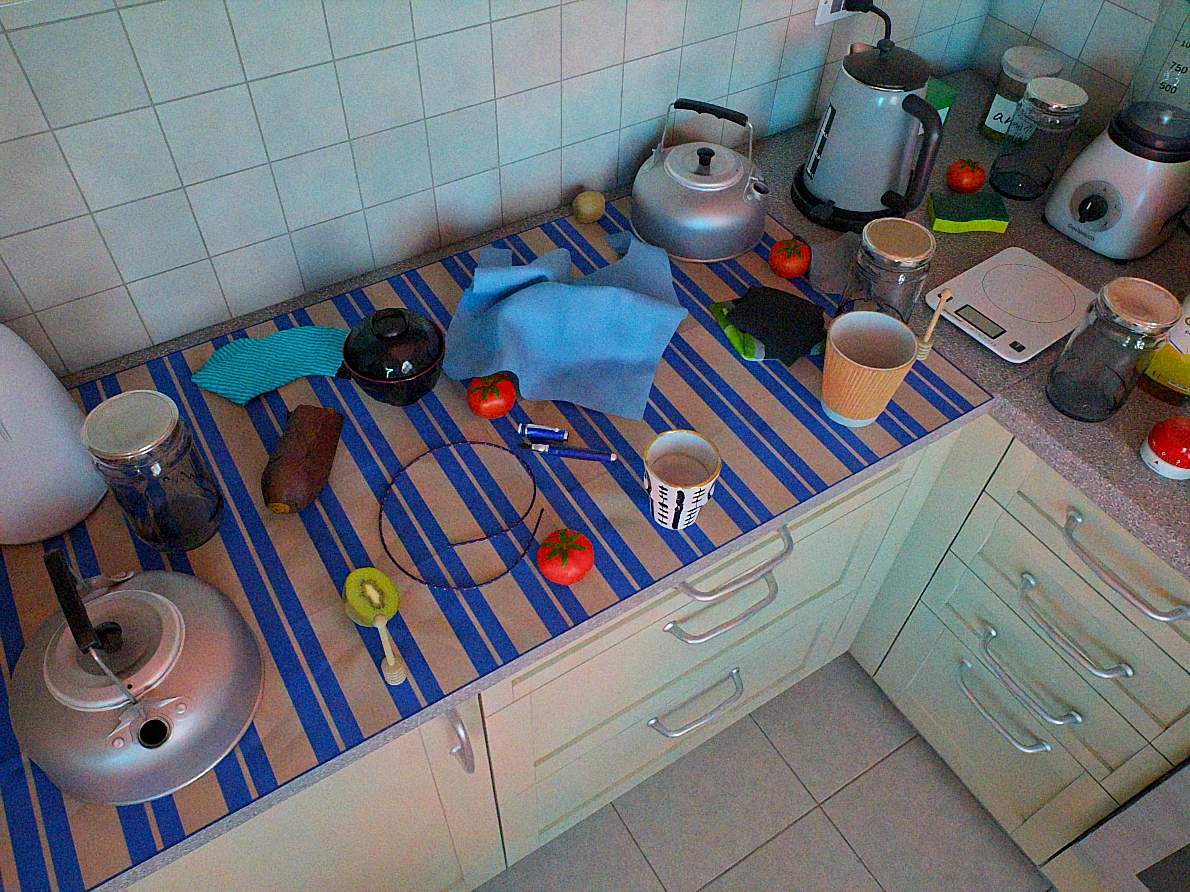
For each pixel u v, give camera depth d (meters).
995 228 1.342
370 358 0.999
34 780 0.783
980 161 1.474
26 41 0.846
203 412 1.065
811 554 1.292
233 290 1.145
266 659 0.863
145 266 1.059
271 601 0.904
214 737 0.775
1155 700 1.165
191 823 0.764
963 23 1.587
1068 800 1.377
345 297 1.207
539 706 1.095
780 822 1.662
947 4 1.529
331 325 1.170
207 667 0.769
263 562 0.933
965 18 1.581
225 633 0.795
